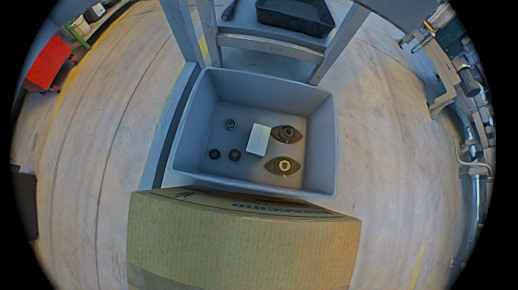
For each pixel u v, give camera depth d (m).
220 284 0.136
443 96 0.520
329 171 0.289
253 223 0.162
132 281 0.120
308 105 0.402
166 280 0.129
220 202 0.226
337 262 0.151
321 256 0.153
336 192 0.256
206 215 0.160
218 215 0.161
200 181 0.405
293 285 0.140
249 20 0.409
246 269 0.145
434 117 0.658
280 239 0.158
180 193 0.235
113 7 0.642
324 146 0.331
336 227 0.165
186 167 0.317
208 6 0.287
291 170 0.401
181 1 0.191
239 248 0.152
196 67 0.368
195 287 0.131
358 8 0.210
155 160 0.283
